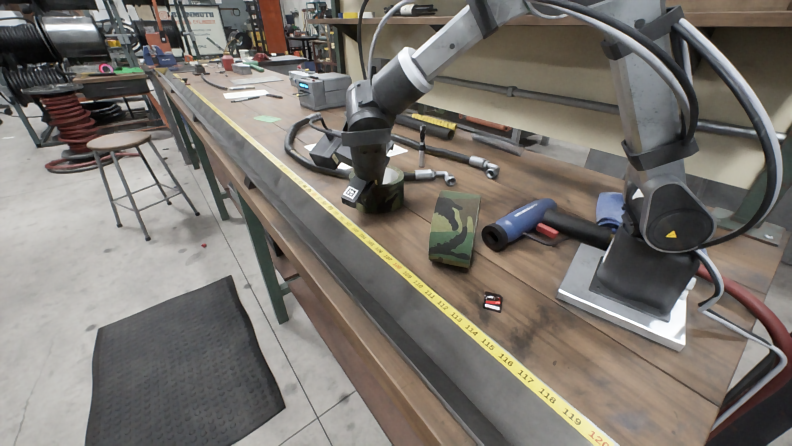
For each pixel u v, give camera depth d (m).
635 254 0.384
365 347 0.380
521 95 0.853
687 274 0.362
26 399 1.212
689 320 0.407
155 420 1.135
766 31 0.506
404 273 0.478
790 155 0.513
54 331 1.478
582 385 0.336
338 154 0.533
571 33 0.726
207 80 1.976
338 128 1.139
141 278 1.777
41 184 2.825
